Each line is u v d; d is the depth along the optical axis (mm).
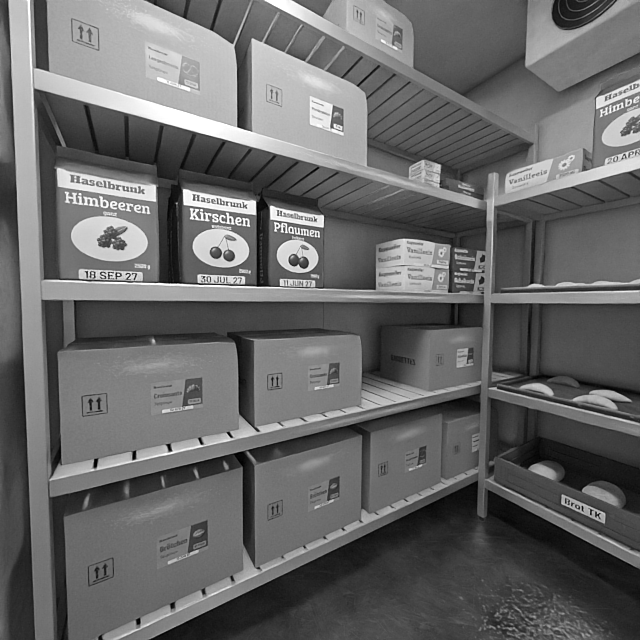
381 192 1211
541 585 1061
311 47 990
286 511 936
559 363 1494
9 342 713
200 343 816
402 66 1064
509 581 1075
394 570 1117
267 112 850
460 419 1371
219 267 817
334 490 1027
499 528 1328
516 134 1445
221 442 805
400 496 1200
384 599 1007
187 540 799
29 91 586
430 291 1242
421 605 988
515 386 1342
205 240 795
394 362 1428
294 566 934
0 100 695
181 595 798
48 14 634
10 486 699
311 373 984
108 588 713
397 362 1411
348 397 1066
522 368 1598
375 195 1245
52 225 959
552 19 1189
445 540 1259
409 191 1198
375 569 1120
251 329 1300
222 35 948
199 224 788
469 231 1840
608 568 1130
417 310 1809
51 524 642
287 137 882
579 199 1278
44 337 624
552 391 1209
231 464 882
